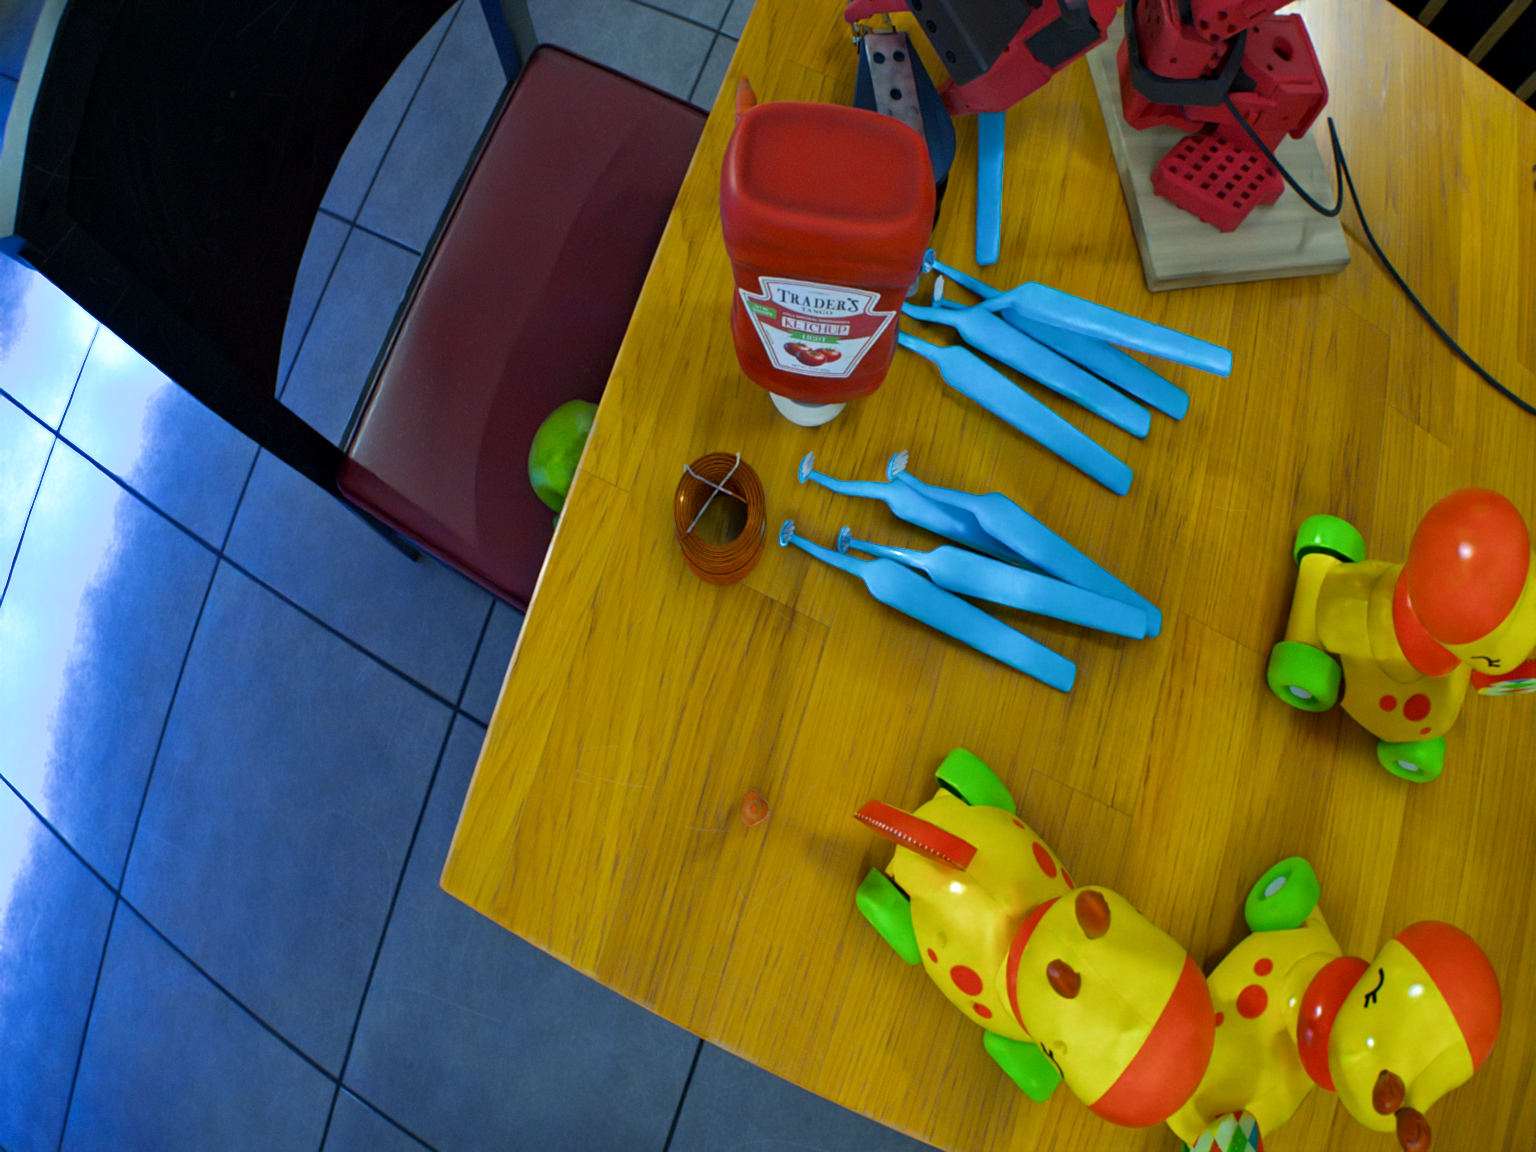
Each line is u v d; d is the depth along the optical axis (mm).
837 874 433
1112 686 448
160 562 1233
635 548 462
